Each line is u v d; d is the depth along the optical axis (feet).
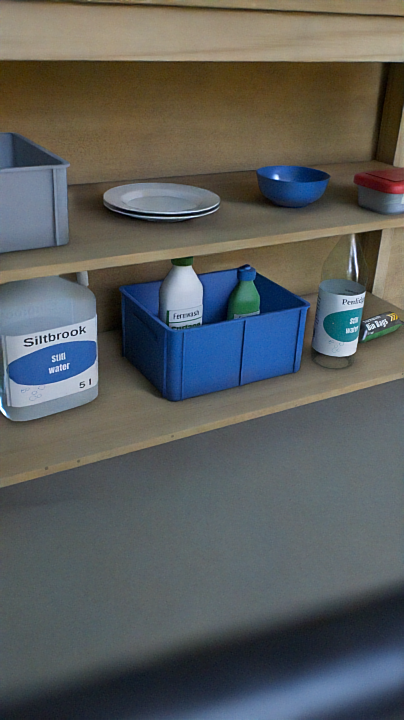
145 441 4.258
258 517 4.448
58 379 4.367
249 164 5.640
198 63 5.072
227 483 4.746
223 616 3.721
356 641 0.380
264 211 4.549
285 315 4.832
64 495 4.555
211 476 4.808
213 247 3.918
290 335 4.935
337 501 4.628
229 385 4.843
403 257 6.980
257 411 4.631
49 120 4.714
